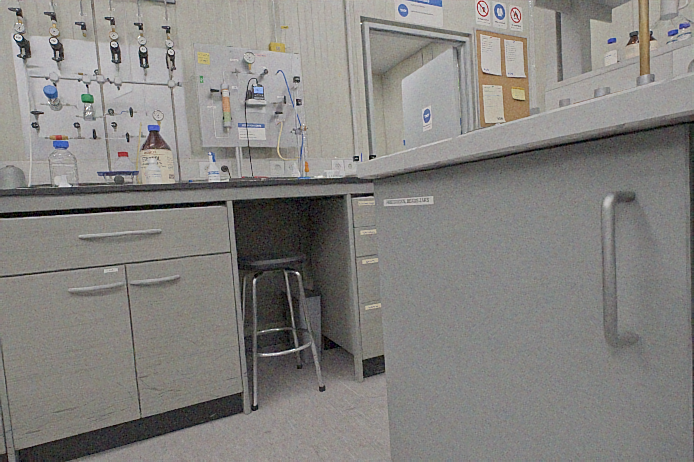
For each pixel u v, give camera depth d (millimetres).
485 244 519
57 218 1348
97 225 1398
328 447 1388
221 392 1598
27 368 1324
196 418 1596
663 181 333
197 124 2268
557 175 419
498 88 3236
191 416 1587
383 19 2770
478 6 3132
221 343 1592
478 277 535
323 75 2590
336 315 2105
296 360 2209
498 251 500
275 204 2477
